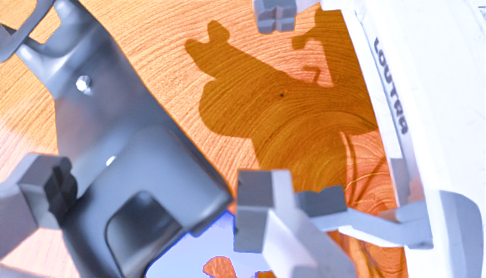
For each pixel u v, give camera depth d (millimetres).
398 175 125
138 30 435
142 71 417
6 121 375
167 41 434
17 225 79
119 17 439
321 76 443
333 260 62
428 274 98
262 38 451
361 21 148
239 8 464
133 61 420
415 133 103
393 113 133
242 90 423
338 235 378
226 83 423
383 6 118
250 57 439
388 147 130
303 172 398
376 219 101
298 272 60
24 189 79
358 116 430
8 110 380
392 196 401
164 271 98
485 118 100
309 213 105
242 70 432
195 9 455
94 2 444
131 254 94
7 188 75
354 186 399
